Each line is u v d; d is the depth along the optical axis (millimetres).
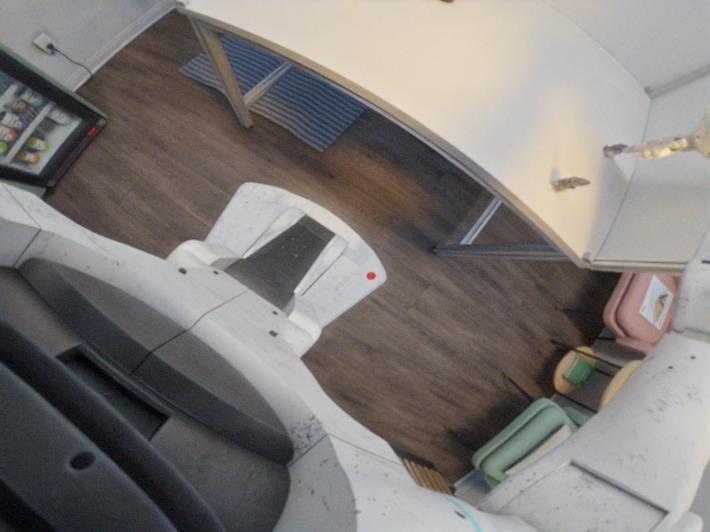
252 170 1278
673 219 310
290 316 330
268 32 472
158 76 1291
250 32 474
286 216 810
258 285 448
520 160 466
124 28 1206
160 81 1290
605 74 473
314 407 100
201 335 131
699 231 246
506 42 473
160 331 101
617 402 111
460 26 473
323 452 74
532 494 82
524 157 466
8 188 85
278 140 1281
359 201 1275
